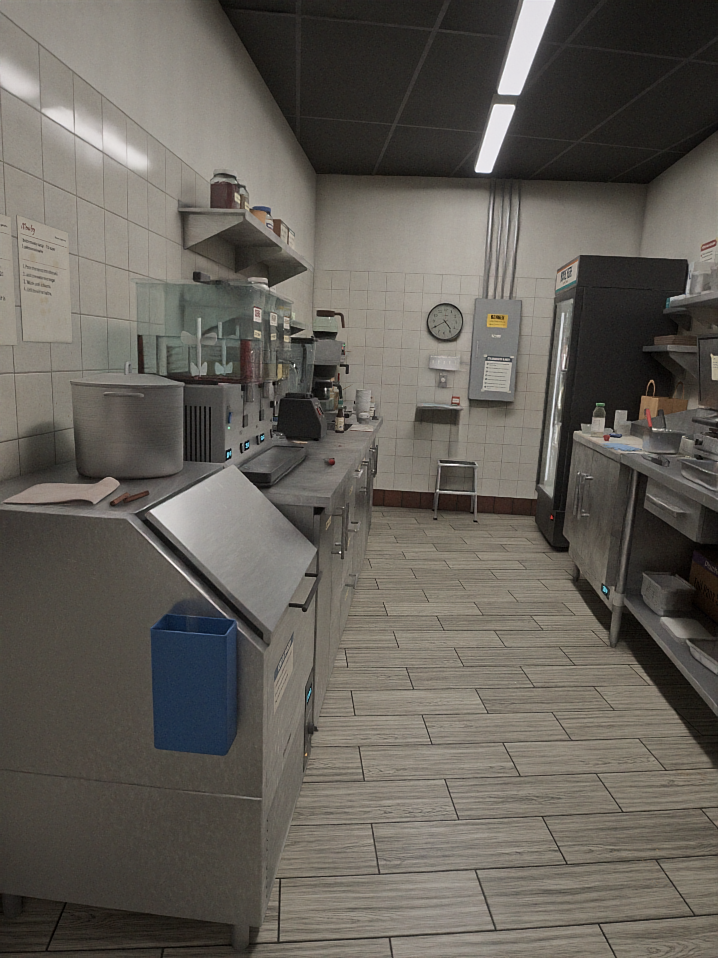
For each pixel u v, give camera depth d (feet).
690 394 12.843
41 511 3.839
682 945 4.662
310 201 16.093
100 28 5.574
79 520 3.819
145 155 6.668
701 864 5.465
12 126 4.502
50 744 4.161
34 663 4.048
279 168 12.596
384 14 8.665
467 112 12.040
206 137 8.429
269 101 11.489
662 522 9.525
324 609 6.544
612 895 5.109
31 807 4.280
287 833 5.165
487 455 17.812
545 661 9.202
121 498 4.136
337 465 7.468
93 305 5.831
